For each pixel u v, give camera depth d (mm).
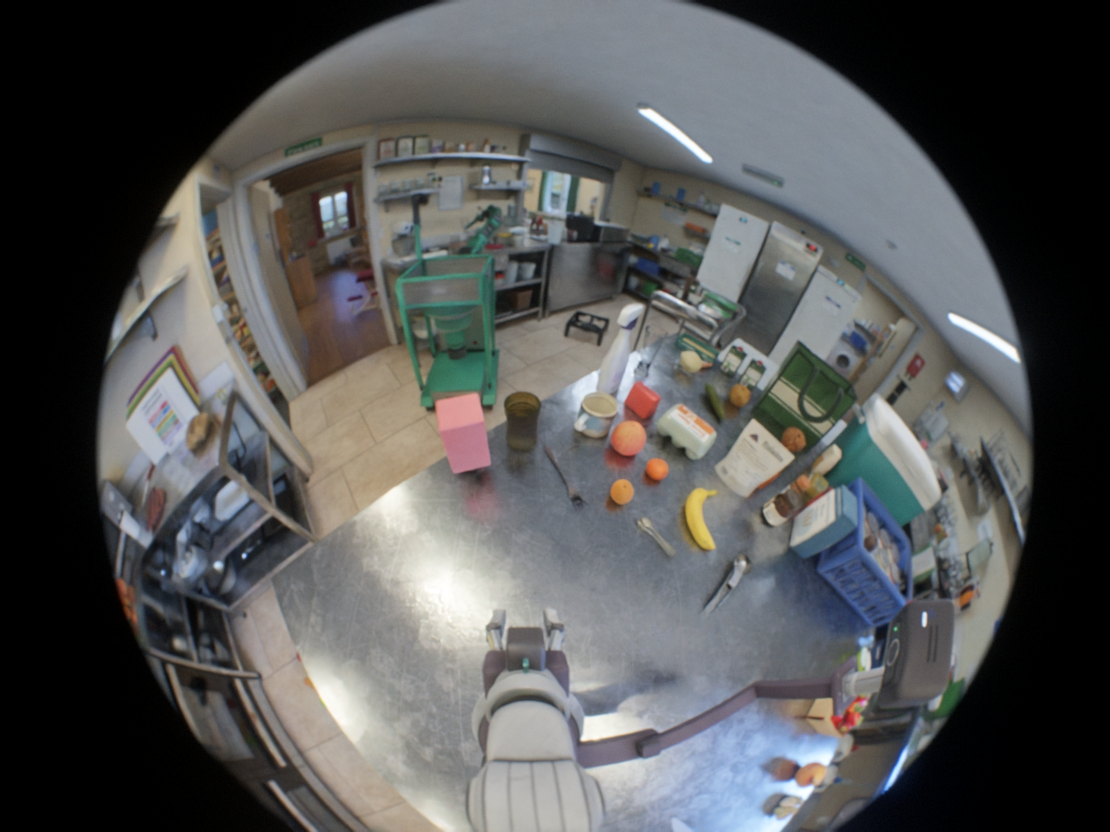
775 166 846
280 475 1078
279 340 1356
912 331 1314
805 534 506
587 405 706
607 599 453
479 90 591
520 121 1259
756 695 232
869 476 552
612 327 3043
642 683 357
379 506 493
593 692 344
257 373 1612
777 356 2605
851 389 667
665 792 202
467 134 1217
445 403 450
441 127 1031
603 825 154
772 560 527
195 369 429
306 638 287
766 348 2658
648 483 626
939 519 725
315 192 2654
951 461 811
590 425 653
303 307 3001
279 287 1338
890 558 420
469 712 295
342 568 397
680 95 473
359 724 221
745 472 591
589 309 3300
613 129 1291
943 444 989
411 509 504
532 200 4948
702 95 403
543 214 5047
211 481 407
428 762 213
